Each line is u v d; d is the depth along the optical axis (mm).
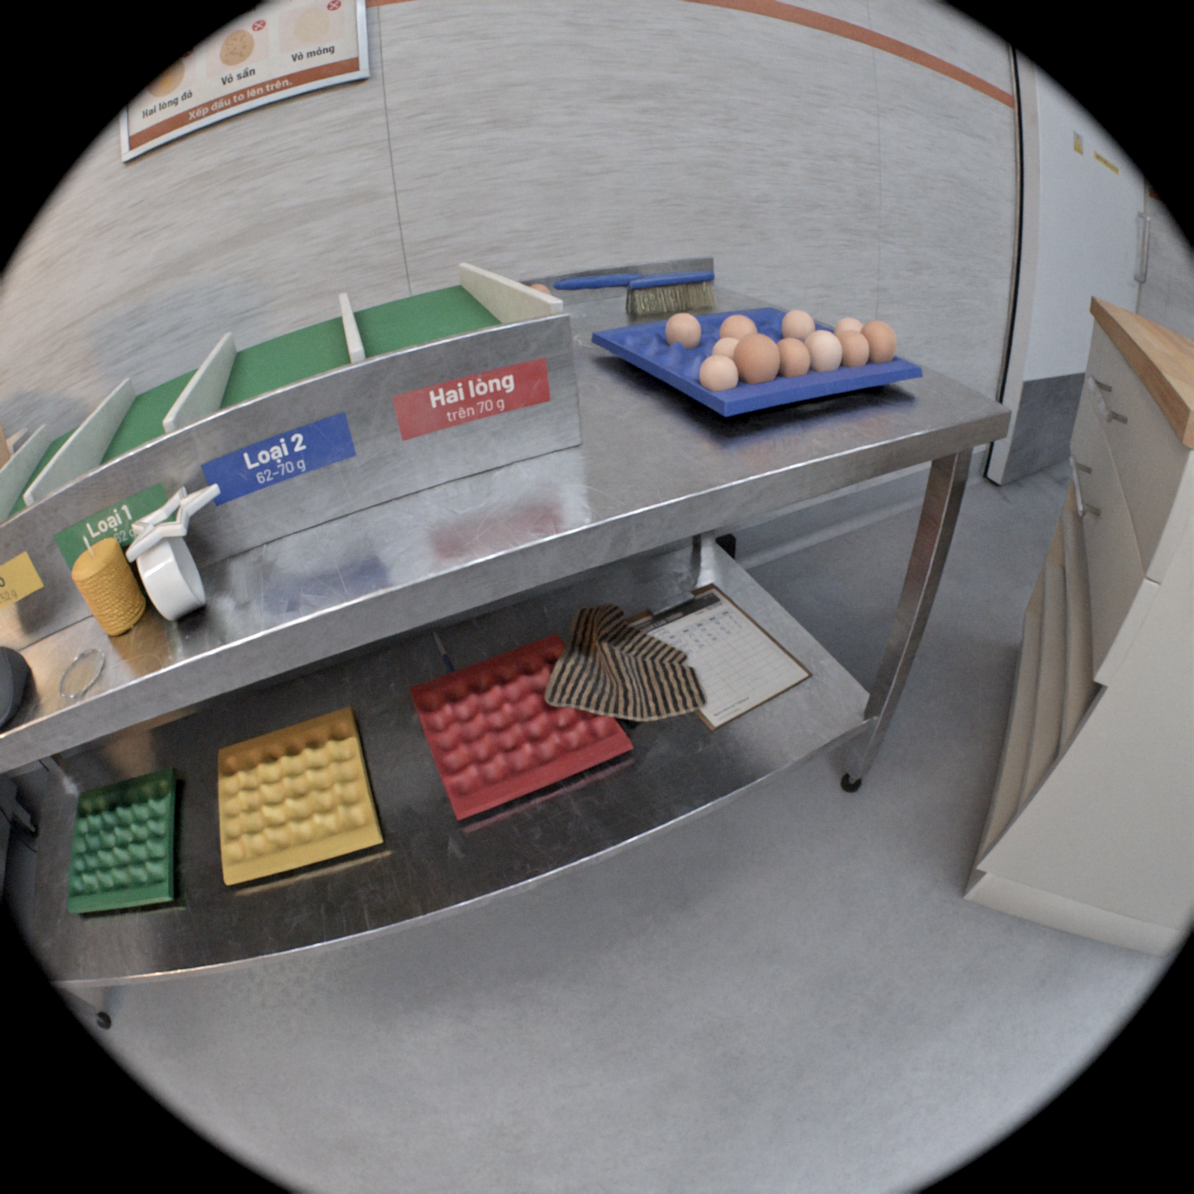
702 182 1042
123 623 390
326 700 1113
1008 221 1389
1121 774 568
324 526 485
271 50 556
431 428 487
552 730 994
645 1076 728
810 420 577
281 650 397
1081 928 733
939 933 846
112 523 390
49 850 766
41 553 361
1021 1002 684
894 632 873
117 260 658
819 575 1651
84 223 576
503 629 1242
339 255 868
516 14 693
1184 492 378
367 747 1021
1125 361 604
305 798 908
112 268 661
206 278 773
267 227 776
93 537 385
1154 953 627
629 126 918
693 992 843
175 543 409
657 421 587
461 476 524
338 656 1327
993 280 1508
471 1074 733
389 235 886
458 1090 707
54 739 331
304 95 653
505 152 873
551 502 481
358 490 488
